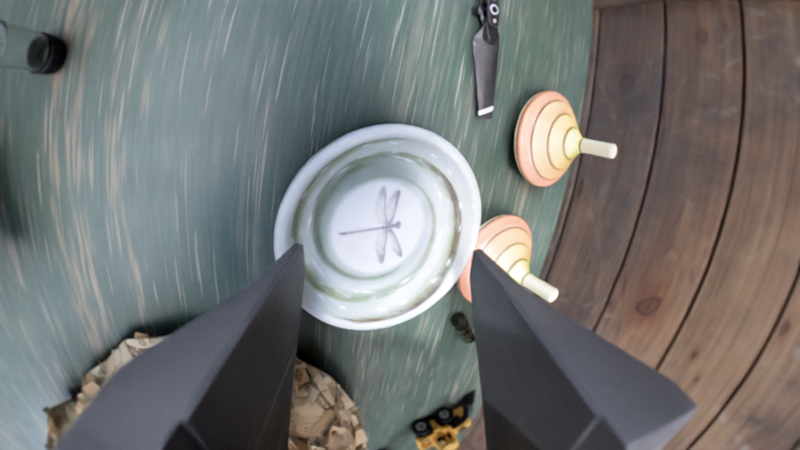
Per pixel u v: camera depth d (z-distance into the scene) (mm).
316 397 113
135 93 80
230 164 106
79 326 77
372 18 118
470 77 149
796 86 143
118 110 77
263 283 67
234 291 118
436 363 196
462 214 145
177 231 100
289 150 117
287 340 74
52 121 61
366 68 123
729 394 174
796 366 106
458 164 130
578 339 52
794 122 152
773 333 149
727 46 227
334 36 113
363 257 135
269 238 121
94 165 76
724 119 246
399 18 123
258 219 117
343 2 110
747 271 203
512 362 63
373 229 134
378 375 172
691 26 272
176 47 84
